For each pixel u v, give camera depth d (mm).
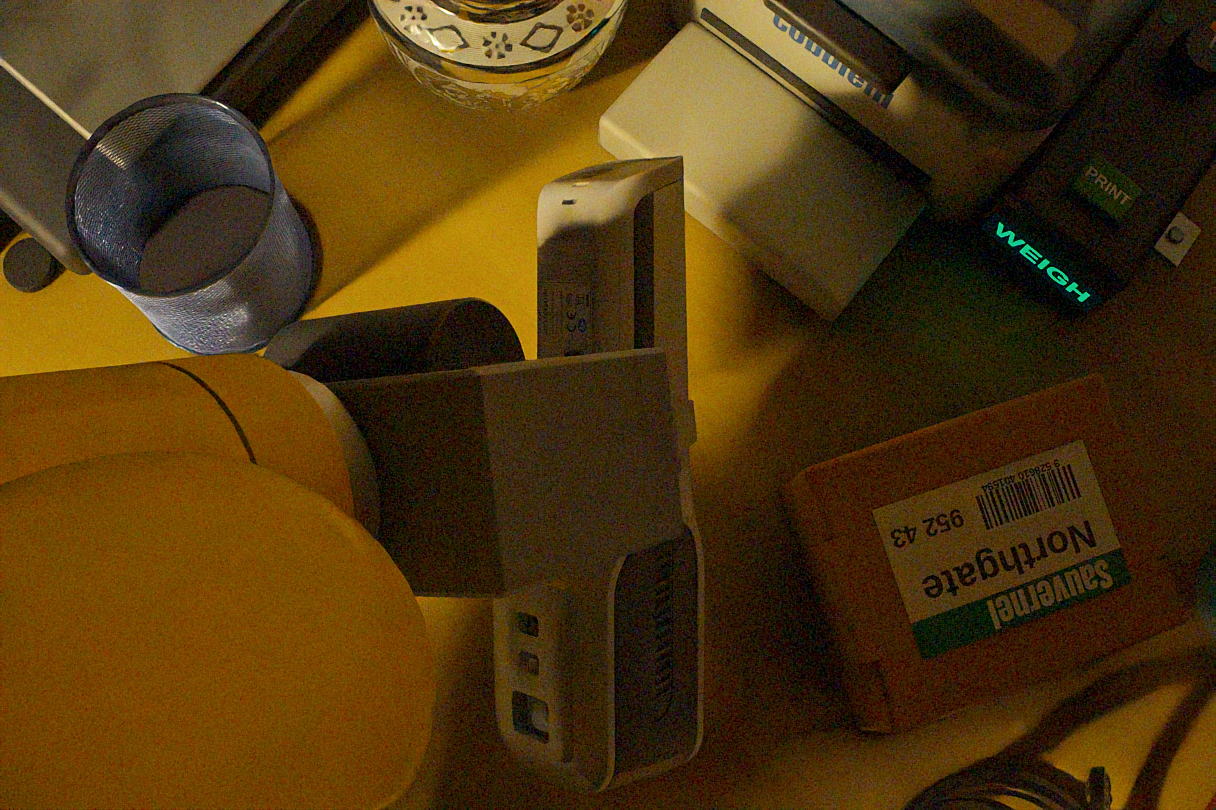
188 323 527
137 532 188
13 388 274
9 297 579
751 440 582
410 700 203
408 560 339
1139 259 543
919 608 510
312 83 604
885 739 559
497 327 384
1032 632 511
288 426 316
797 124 581
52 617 166
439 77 540
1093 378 532
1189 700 568
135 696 164
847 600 510
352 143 599
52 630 164
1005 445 524
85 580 175
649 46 615
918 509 517
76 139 552
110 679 163
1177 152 553
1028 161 552
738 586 569
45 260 576
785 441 582
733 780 553
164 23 555
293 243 584
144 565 183
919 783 556
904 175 579
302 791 175
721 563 571
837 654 558
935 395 589
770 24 549
